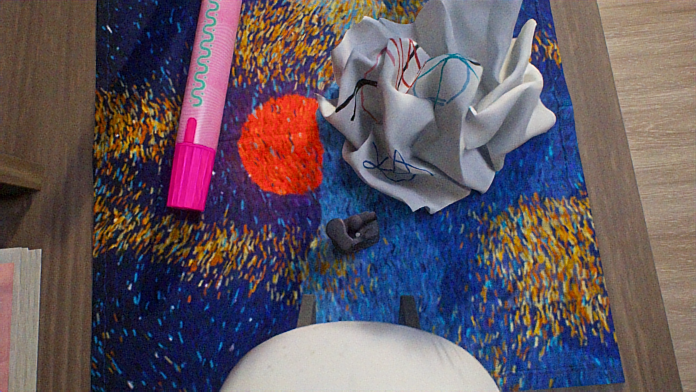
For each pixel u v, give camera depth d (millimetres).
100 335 224
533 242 222
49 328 227
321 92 241
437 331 217
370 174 208
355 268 224
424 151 213
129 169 238
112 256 231
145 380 219
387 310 219
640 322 215
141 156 237
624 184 227
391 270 223
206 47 224
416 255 224
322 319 220
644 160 1127
